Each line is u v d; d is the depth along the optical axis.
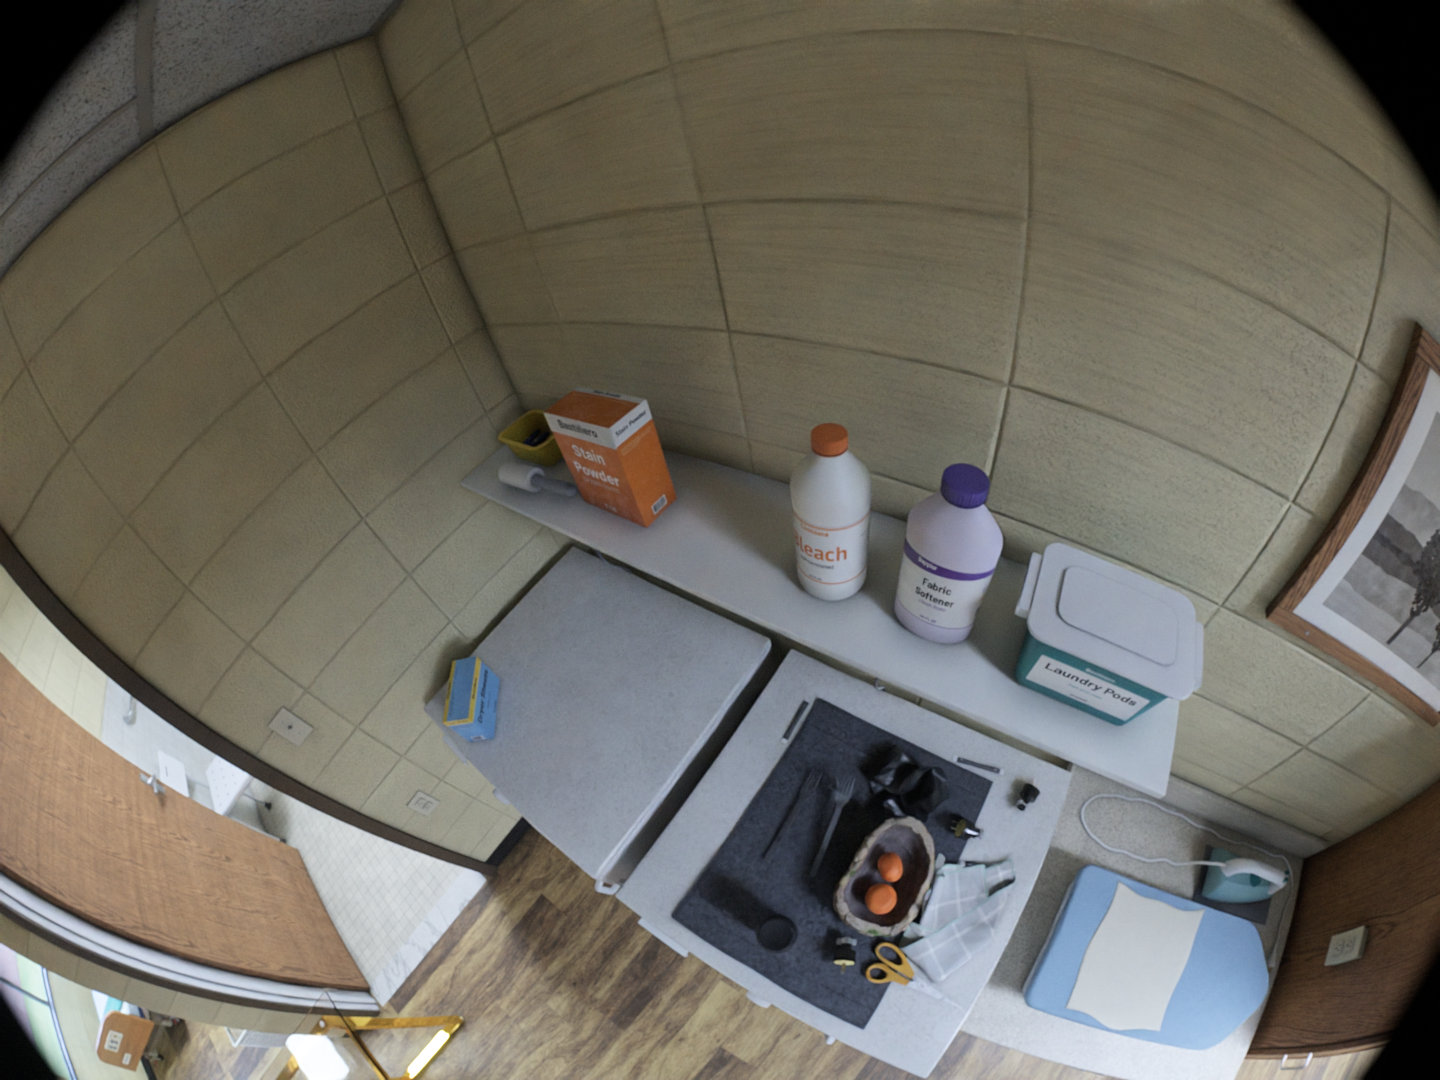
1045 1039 0.525
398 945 1.534
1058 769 0.800
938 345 0.521
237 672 0.776
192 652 0.669
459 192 0.731
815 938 0.716
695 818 0.908
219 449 0.633
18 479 0.227
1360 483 0.198
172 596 0.610
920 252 0.447
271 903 1.302
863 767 0.903
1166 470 0.419
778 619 0.692
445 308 0.940
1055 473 0.534
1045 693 0.526
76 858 0.419
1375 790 0.260
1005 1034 0.563
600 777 0.996
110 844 0.626
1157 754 0.438
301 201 0.555
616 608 1.287
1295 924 0.375
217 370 0.573
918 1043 0.548
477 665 1.113
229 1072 0.823
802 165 0.437
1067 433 0.487
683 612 1.238
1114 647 0.415
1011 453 0.560
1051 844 0.787
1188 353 0.318
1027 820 0.758
